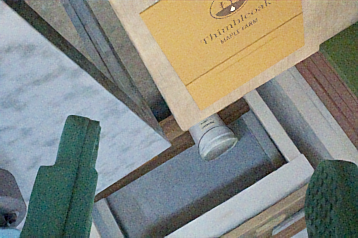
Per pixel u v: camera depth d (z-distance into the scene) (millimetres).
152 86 2515
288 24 672
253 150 2823
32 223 122
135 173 2748
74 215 127
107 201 2869
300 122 2240
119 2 468
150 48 560
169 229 2744
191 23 556
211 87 712
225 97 776
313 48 794
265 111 2315
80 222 126
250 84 783
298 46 748
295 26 687
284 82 2205
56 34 519
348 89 1780
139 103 819
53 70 500
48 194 129
